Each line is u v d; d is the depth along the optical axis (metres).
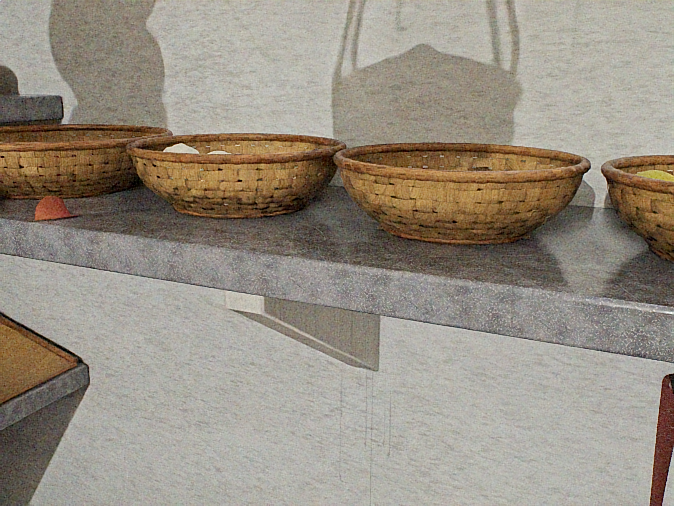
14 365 1.060
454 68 0.732
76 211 0.659
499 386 0.793
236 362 0.953
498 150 0.668
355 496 0.919
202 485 1.037
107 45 0.923
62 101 0.980
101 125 0.894
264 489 0.985
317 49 0.795
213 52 0.855
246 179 0.587
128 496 1.114
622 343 0.412
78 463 1.149
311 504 0.954
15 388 0.988
